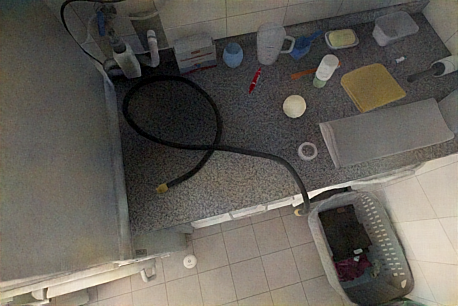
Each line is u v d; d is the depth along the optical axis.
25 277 0.308
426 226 1.073
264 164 0.660
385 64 0.776
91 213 0.493
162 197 0.628
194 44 0.668
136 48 0.729
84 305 1.329
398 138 0.679
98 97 0.665
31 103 0.395
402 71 0.767
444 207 0.963
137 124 0.699
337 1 0.753
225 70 0.765
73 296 1.239
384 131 0.688
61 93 0.489
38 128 0.397
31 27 0.443
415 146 0.674
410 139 0.678
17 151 0.343
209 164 0.659
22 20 0.423
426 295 1.173
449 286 1.029
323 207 1.472
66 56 0.545
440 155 0.671
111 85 0.847
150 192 0.632
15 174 0.330
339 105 0.724
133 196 0.629
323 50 0.794
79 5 0.575
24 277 0.307
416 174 1.059
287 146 0.678
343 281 1.331
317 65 0.773
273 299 1.343
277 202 1.374
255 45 0.800
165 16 0.656
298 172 0.652
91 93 0.627
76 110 0.532
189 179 0.645
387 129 0.684
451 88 0.746
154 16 0.628
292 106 0.652
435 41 0.809
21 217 0.323
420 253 1.146
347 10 0.797
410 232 1.178
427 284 1.149
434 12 0.823
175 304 1.333
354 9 0.801
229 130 0.694
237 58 0.723
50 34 0.501
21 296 0.953
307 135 0.690
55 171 0.414
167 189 0.625
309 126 0.699
